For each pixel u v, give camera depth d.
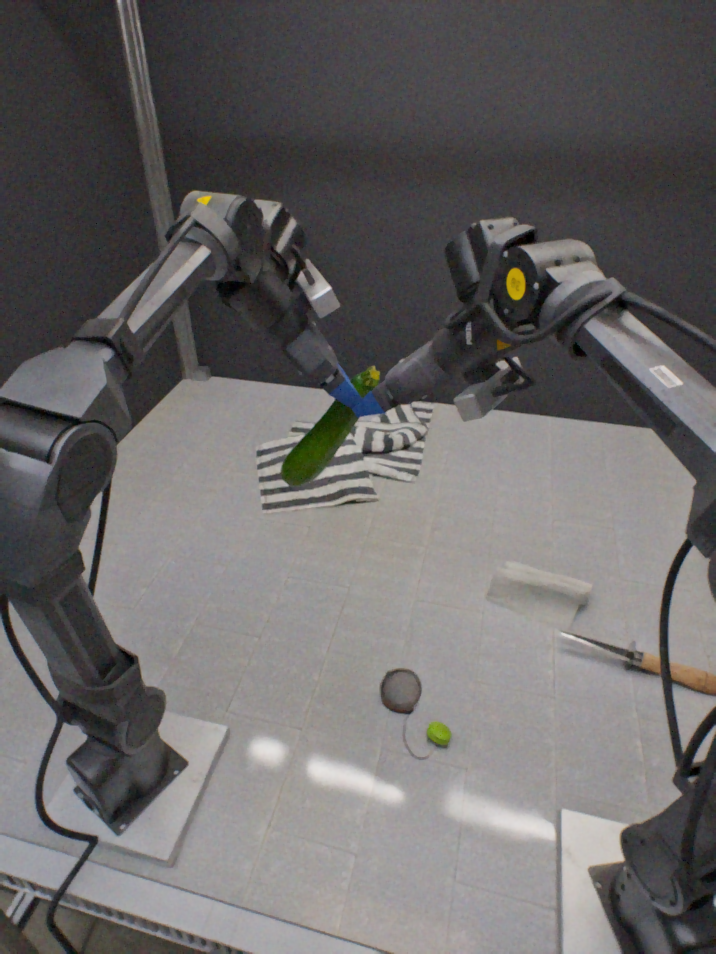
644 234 1.051
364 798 0.664
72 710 0.578
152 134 1.135
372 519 1.032
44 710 0.752
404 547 0.977
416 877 0.602
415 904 0.584
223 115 1.111
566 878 0.588
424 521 1.027
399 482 1.114
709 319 1.103
